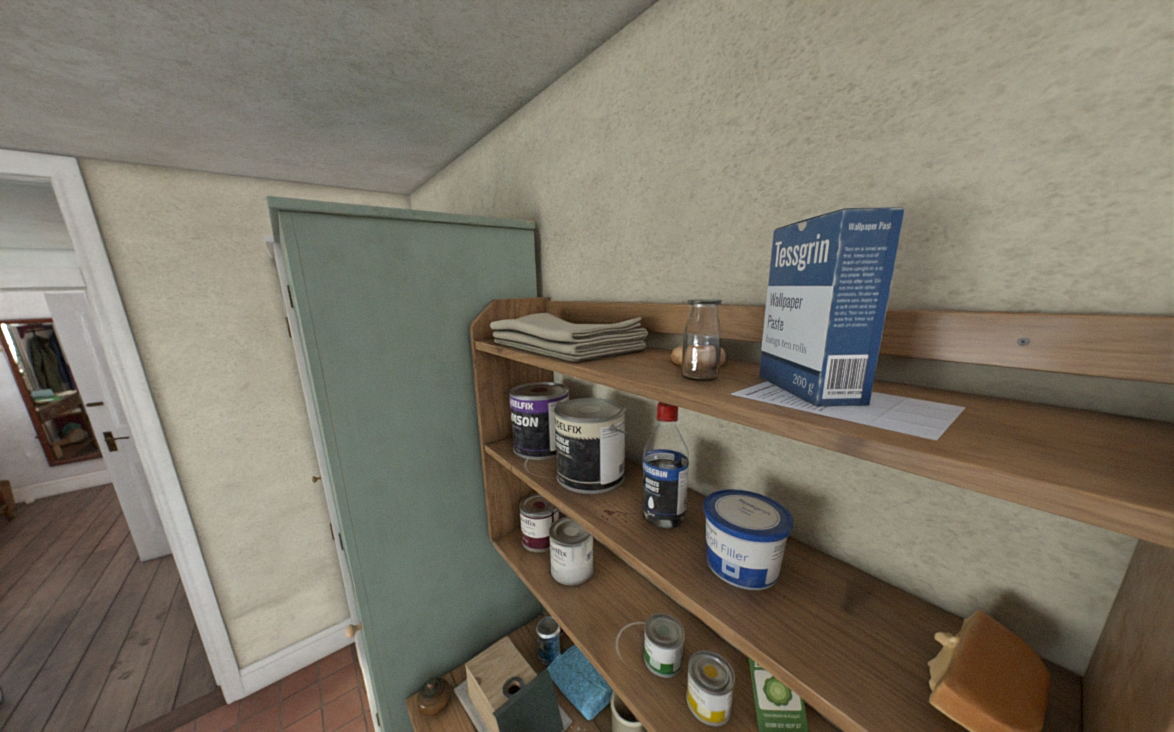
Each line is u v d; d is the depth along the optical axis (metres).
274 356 1.703
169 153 1.267
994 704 0.324
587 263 0.902
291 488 1.836
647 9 0.660
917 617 0.460
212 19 0.657
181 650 2.113
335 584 2.040
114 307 1.381
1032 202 0.364
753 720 0.619
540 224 1.030
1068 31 0.333
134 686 1.923
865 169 0.460
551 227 0.993
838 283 0.354
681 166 0.659
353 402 0.832
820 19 0.471
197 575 1.668
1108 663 0.329
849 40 0.452
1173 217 0.309
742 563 0.498
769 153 0.543
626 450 0.903
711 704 0.603
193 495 1.622
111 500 3.704
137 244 1.399
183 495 1.596
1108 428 0.314
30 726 1.755
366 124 1.085
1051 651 0.404
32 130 1.069
